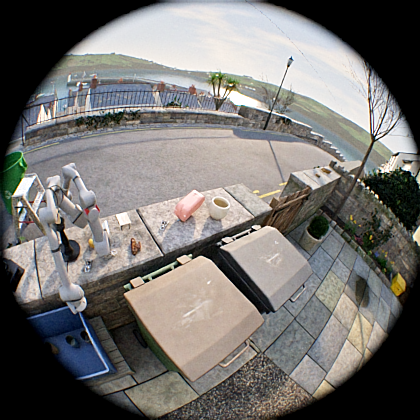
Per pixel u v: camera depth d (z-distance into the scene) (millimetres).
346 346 1651
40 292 627
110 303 1094
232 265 1116
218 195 1693
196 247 1337
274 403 1076
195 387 1165
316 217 2788
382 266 3138
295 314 2009
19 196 1148
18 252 683
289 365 1463
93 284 843
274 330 1801
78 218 831
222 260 1183
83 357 737
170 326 709
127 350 1274
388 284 2724
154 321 704
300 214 2955
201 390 1149
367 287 2625
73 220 813
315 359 1521
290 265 1167
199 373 591
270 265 1125
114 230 1107
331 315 2065
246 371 1382
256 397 1142
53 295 667
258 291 993
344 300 2303
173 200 1480
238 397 1134
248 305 887
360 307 2228
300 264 1197
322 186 2813
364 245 3534
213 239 1389
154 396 989
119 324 1407
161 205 1401
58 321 705
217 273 987
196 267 982
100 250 863
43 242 831
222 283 949
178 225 1300
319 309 2116
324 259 2927
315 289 2381
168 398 1010
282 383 1281
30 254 730
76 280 777
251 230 1426
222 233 1418
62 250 859
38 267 708
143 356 1282
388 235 3048
